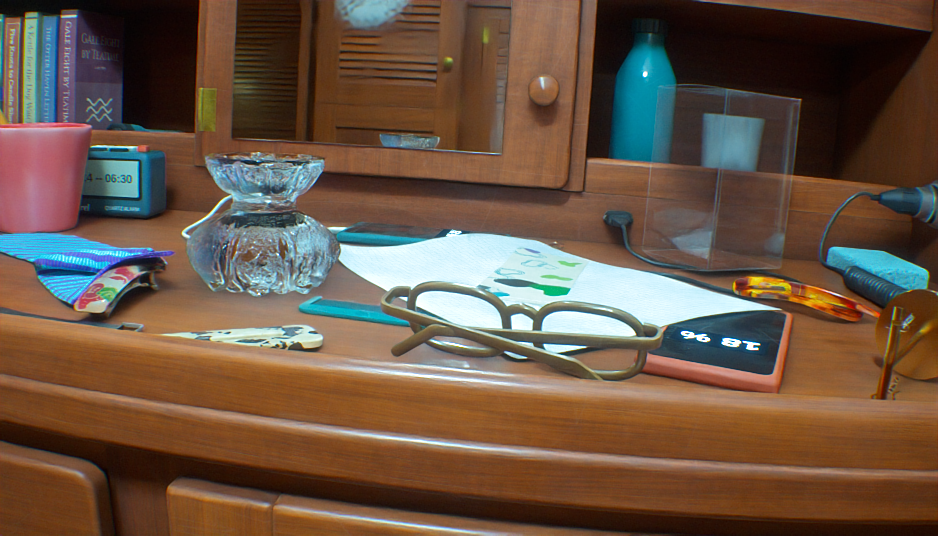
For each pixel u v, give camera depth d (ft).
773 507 0.888
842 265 2.153
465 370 0.932
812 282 2.046
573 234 2.495
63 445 1.046
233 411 0.958
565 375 1.185
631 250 2.155
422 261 1.978
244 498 0.970
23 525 1.013
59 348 0.973
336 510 0.962
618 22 3.025
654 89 2.504
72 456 1.027
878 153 2.670
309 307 1.447
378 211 2.553
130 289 1.412
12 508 1.009
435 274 1.841
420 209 2.535
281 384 0.942
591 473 0.905
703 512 0.900
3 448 1.012
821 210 2.384
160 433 0.963
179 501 0.974
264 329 1.245
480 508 0.985
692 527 0.958
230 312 1.406
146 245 1.973
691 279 1.931
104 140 2.616
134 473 1.039
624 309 1.567
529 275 1.887
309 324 1.368
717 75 3.144
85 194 2.342
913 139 2.376
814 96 3.110
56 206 2.038
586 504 0.915
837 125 3.114
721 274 2.077
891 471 0.873
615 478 0.903
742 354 1.236
